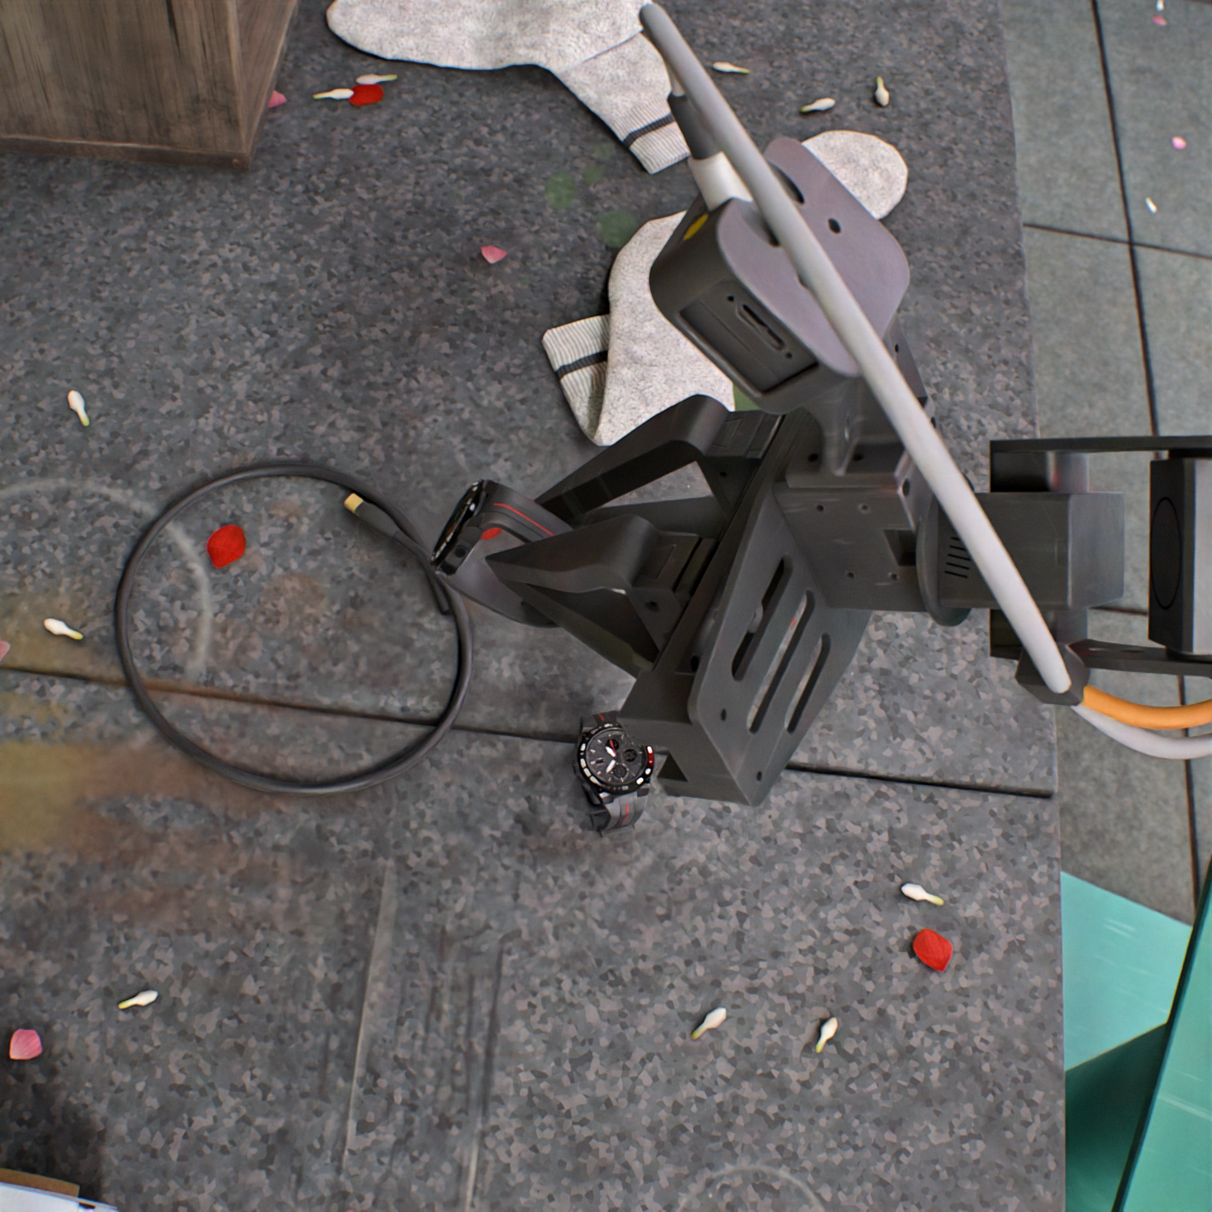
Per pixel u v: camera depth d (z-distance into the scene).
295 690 0.626
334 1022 0.564
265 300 0.719
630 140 0.785
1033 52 2.054
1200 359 1.815
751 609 0.361
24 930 0.566
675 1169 0.551
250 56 0.778
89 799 0.594
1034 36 2.072
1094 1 2.134
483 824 0.608
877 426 0.352
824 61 0.840
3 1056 0.542
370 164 0.767
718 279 0.308
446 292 0.732
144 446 0.674
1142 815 1.516
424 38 0.804
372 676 0.633
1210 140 2.013
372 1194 0.535
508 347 0.720
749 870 0.610
